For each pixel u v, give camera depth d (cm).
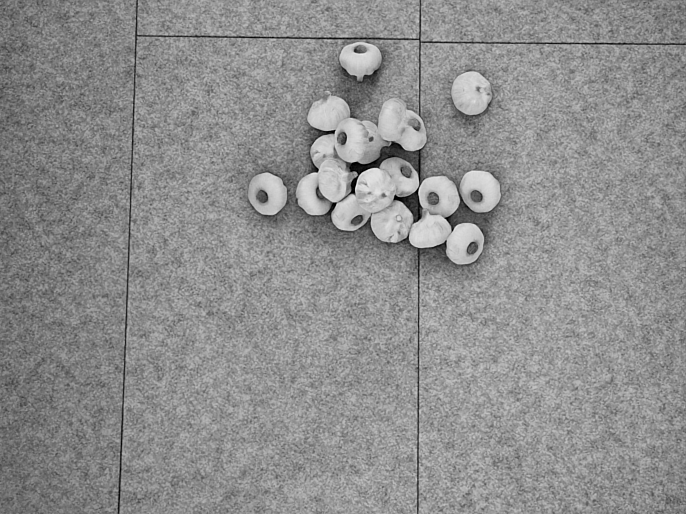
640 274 272.9
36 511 266.5
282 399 269.5
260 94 278.5
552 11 280.9
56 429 268.8
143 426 268.9
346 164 273.4
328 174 267.6
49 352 271.0
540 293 272.4
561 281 272.7
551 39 280.0
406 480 267.1
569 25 280.4
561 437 268.2
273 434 268.5
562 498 266.5
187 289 272.8
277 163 276.4
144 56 279.8
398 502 266.5
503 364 270.4
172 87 278.8
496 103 278.1
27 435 268.7
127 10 281.2
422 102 278.2
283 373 270.3
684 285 272.5
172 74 279.2
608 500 266.4
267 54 279.8
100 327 271.7
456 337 271.2
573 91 278.4
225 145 277.0
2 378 270.3
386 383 269.9
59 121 277.8
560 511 266.2
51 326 271.8
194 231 274.5
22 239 274.3
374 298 272.4
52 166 276.5
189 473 267.5
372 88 278.6
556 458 267.6
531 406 269.1
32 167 276.5
